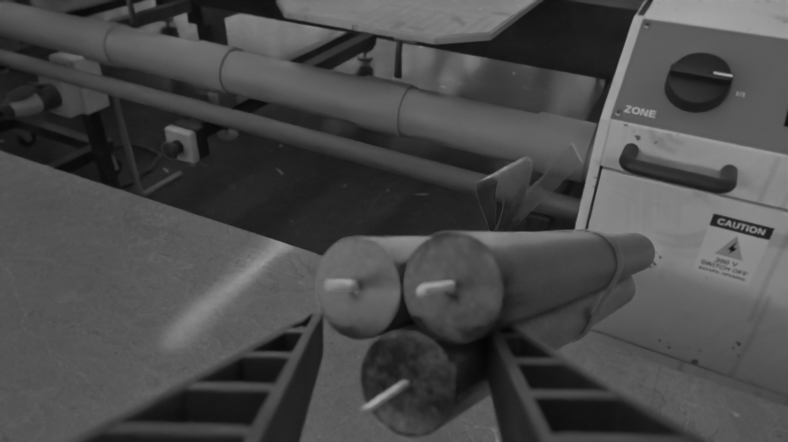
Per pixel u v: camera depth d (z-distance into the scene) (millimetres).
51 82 1718
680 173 604
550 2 1609
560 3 1598
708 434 452
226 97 1361
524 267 118
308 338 114
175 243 637
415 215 2110
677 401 477
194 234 652
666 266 708
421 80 3220
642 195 678
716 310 706
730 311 698
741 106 619
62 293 566
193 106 1292
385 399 107
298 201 2169
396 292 117
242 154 2461
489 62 3491
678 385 491
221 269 602
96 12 3555
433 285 102
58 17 1477
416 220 2084
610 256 202
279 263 613
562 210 994
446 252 112
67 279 583
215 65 1271
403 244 127
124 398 466
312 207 2137
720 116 622
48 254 616
